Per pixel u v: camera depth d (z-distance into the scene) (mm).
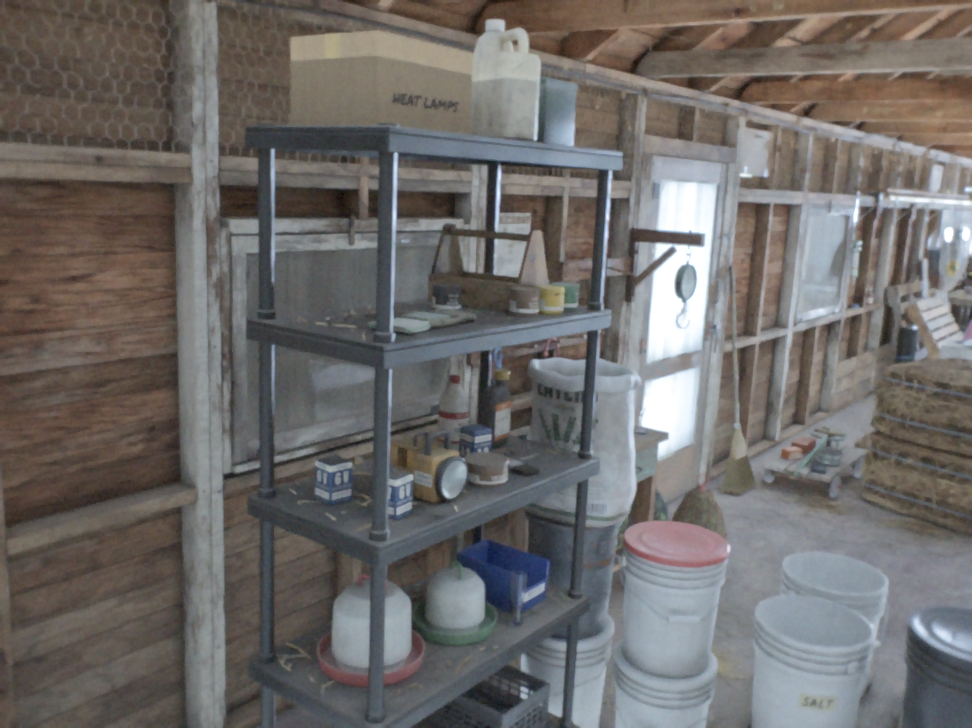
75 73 2267
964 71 3503
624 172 4290
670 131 4789
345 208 3023
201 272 2543
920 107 5779
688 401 5336
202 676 2770
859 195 7598
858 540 4872
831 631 2583
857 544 4815
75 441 2419
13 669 2293
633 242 4428
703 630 2669
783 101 5141
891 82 4785
